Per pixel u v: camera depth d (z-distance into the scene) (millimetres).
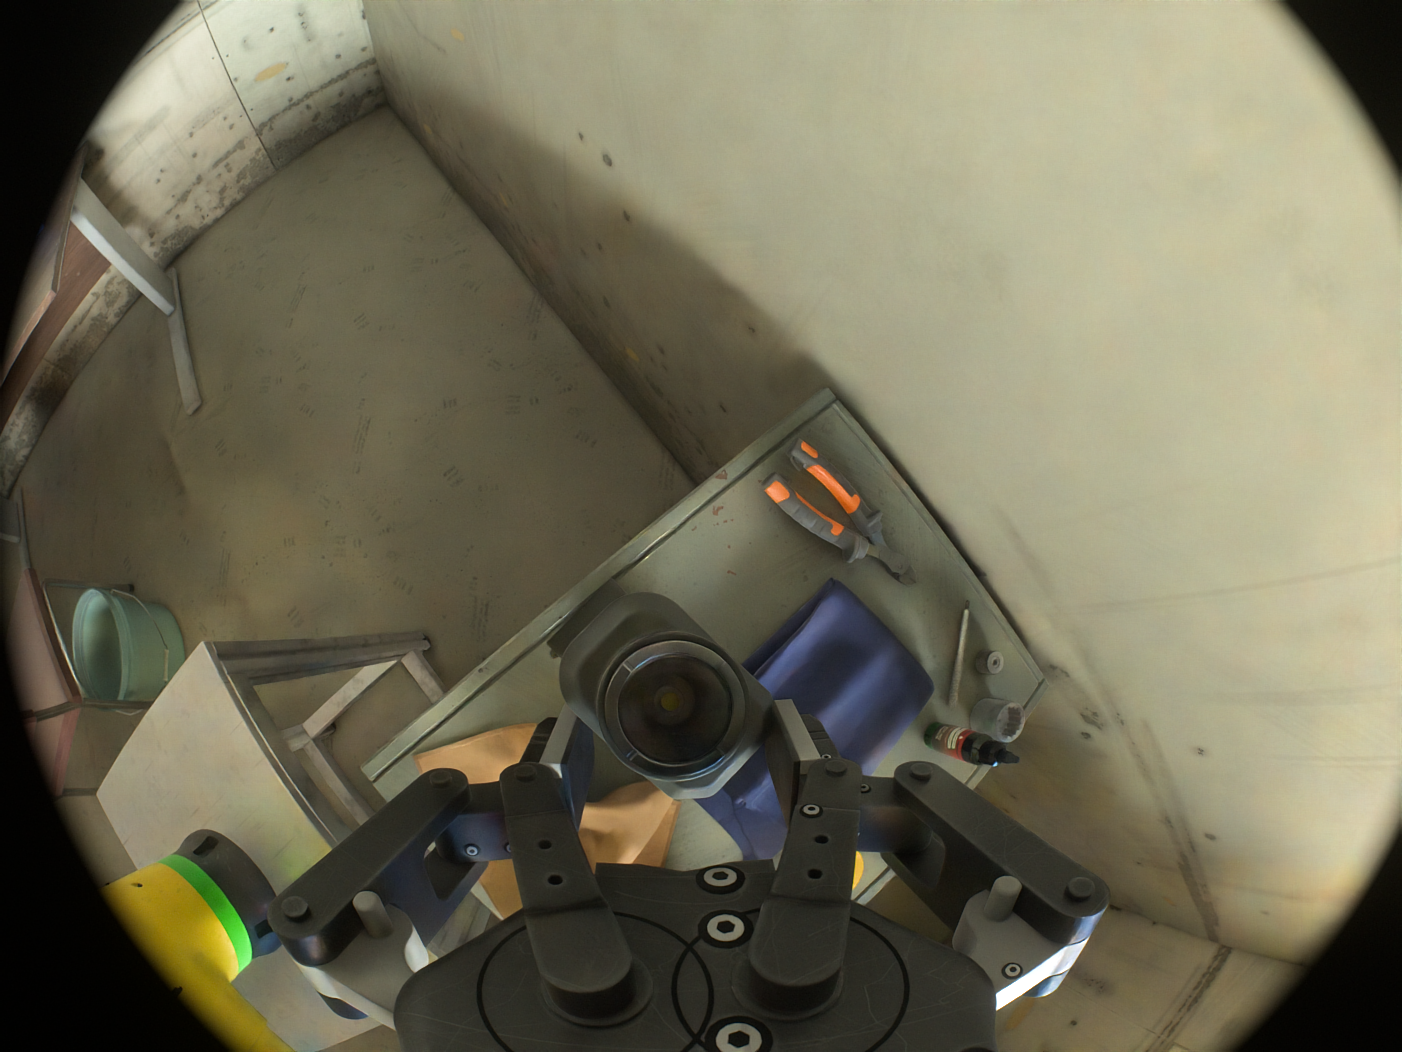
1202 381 232
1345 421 145
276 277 1068
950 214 317
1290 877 263
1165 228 197
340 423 1058
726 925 60
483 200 1122
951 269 351
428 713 391
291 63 797
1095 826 678
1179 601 336
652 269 716
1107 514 365
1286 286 148
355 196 1176
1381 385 112
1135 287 239
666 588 466
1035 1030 619
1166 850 514
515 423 1168
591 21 406
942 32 213
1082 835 741
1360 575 161
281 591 939
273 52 703
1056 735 631
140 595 780
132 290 840
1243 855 350
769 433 521
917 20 217
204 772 280
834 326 507
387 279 1156
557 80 535
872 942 55
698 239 580
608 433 1215
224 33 485
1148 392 274
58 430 693
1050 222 260
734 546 489
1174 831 477
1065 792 704
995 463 447
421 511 1074
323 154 1172
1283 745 263
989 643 531
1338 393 144
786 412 697
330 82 991
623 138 538
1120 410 302
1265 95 93
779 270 512
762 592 485
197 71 509
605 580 455
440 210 1232
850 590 491
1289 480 200
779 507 507
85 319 677
